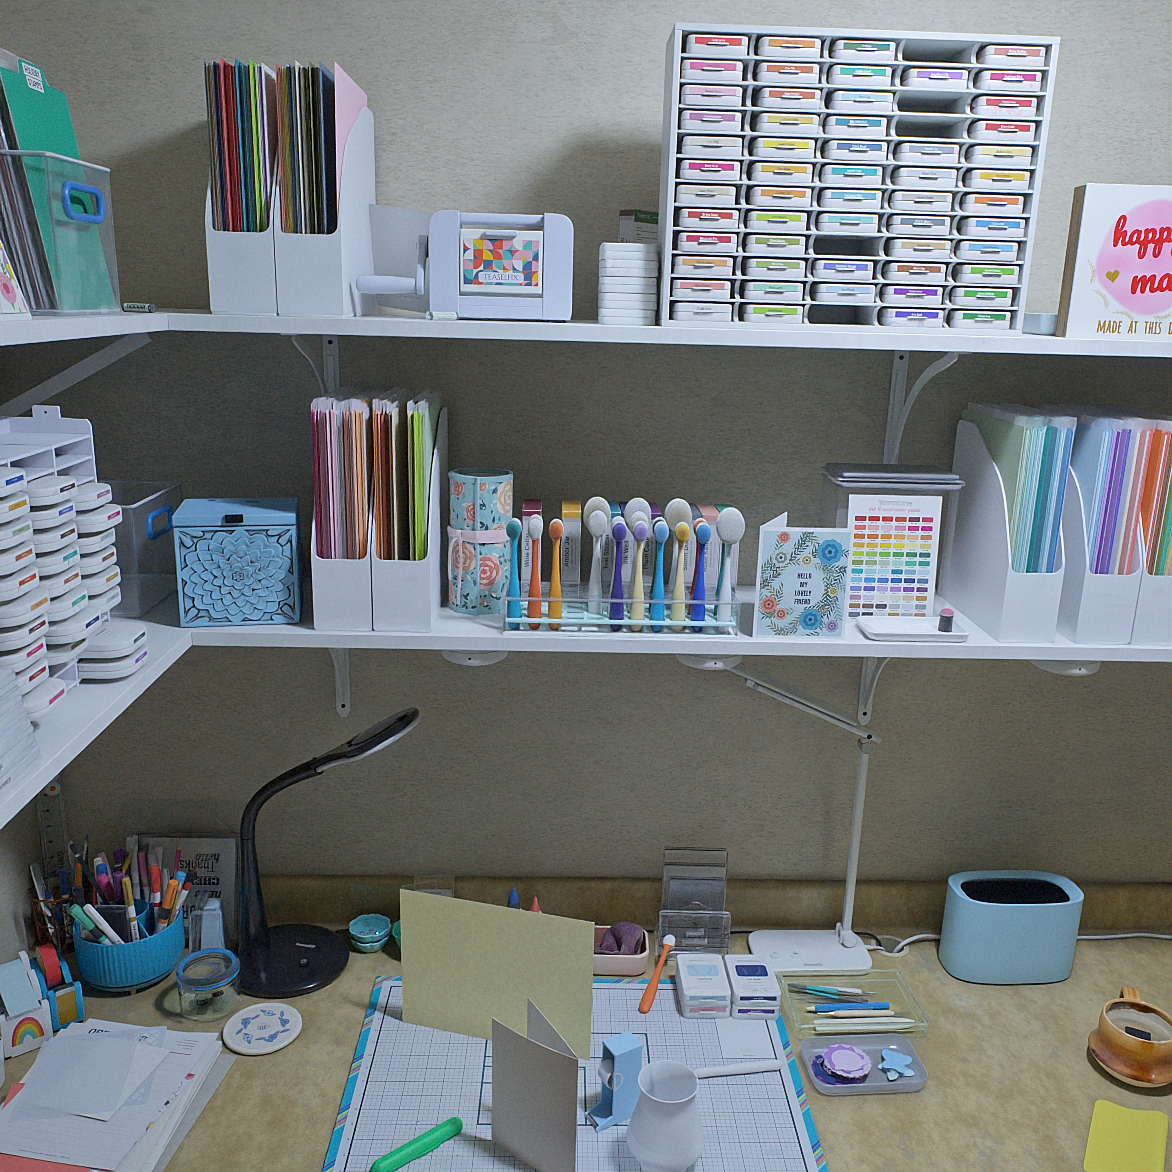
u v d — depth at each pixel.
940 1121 1.391
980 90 1.247
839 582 1.387
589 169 1.495
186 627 1.381
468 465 1.601
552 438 1.593
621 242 1.438
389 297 1.499
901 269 1.298
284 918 1.770
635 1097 1.368
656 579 1.384
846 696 1.717
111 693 1.153
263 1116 1.367
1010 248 1.293
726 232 1.303
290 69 1.234
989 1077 1.473
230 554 1.368
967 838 1.791
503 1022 1.495
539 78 1.462
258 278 1.272
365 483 1.351
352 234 1.330
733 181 1.266
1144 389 1.600
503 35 1.447
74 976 1.631
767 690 1.623
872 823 1.779
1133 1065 1.445
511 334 1.280
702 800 1.758
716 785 1.752
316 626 1.382
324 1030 1.528
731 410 1.590
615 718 1.716
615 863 1.785
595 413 1.585
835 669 1.704
